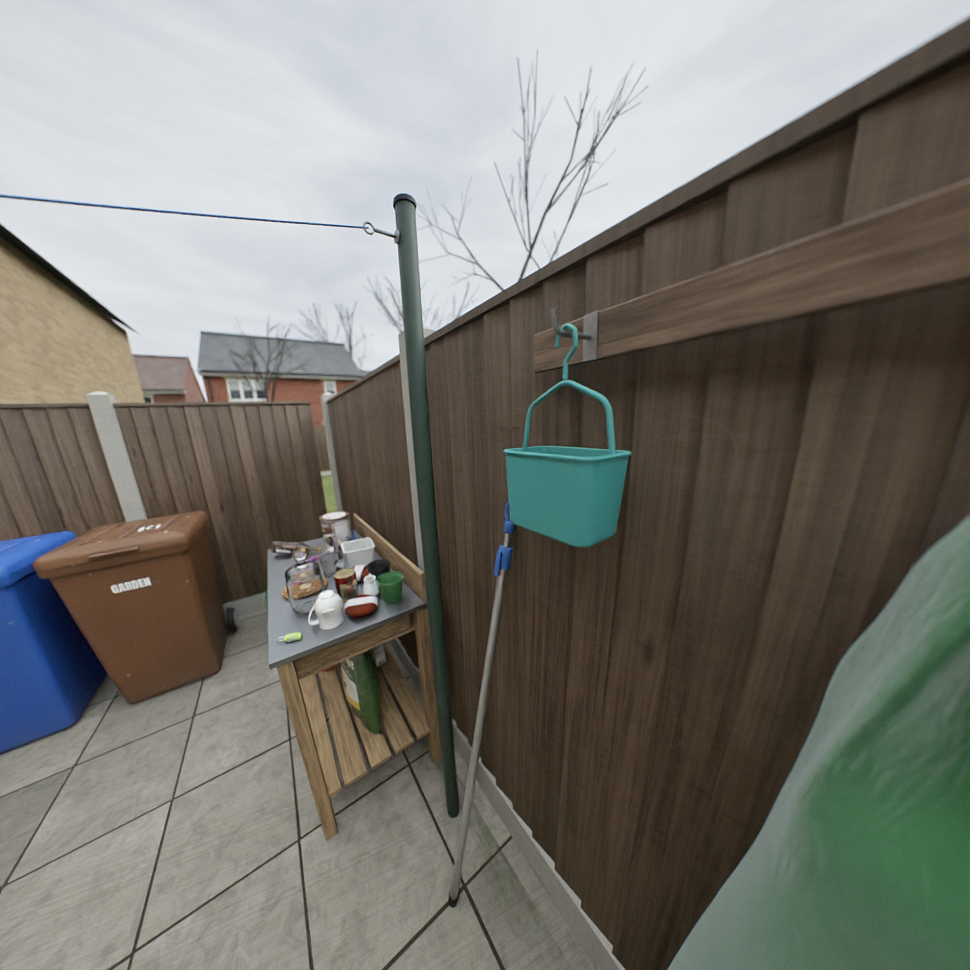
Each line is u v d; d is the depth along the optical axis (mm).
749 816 401
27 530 1683
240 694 1658
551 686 722
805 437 301
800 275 257
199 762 1294
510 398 681
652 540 461
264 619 2364
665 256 378
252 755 1324
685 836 490
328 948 788
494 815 1079
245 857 980
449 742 985
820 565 309
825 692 322
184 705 1590
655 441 432
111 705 1592
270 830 1053
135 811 1111
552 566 652
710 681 421
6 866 953
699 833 470
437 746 1261
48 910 855
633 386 451
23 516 1666
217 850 998
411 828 1052
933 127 212
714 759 434
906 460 254
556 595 659
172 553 1509
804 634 328
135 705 1591
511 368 647
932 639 178
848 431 277
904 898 186
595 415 505
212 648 1752
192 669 1707
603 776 618
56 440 1700
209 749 1352
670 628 464
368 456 1705
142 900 879
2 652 1246
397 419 1258
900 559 267
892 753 197
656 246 382
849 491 284
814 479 301
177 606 1591
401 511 1413
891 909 189
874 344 256
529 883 899
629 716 546
